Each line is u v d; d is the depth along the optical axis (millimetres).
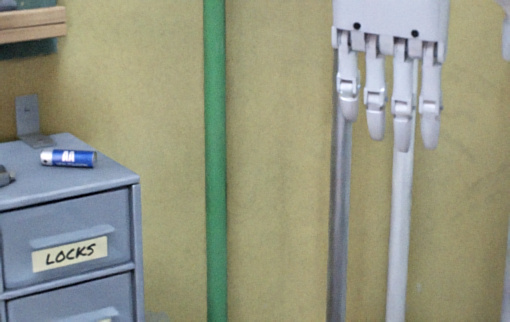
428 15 668
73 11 1018
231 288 1216
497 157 1419
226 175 1120
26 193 859
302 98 1204
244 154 1178
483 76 1363
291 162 1218
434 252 1395
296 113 1204
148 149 1106
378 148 1290
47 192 863
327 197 1263
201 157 1146
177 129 1120
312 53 1195
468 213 1414
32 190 866
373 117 740
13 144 991
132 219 918
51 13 907
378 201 1313
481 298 1477
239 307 1230
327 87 1220
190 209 1156
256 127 1178
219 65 1076
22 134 1014
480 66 1355
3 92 998
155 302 1161
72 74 1035
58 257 882
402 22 679
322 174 1249
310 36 1187
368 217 1310
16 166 927
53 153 922
